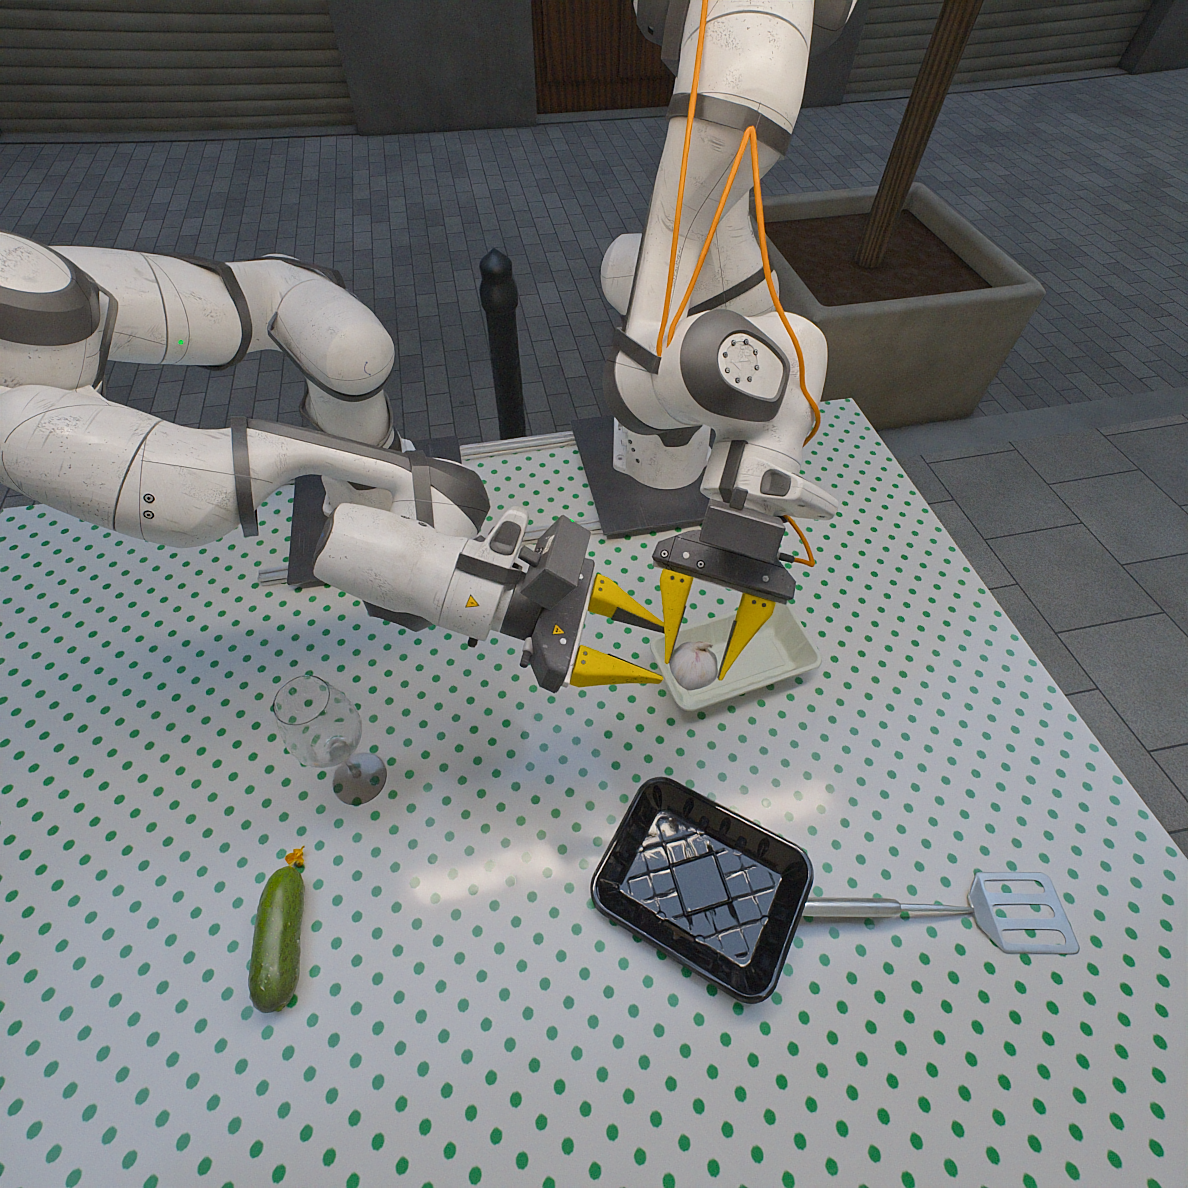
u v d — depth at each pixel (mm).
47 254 551
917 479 2494
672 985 725
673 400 579
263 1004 677
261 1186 627
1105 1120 670
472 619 589
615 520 1102
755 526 537
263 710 913
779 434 600
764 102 532
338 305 781
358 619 1006
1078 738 911
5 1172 636
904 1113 666
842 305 2204
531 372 2848
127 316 656
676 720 916
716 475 615
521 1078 675
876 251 2465
